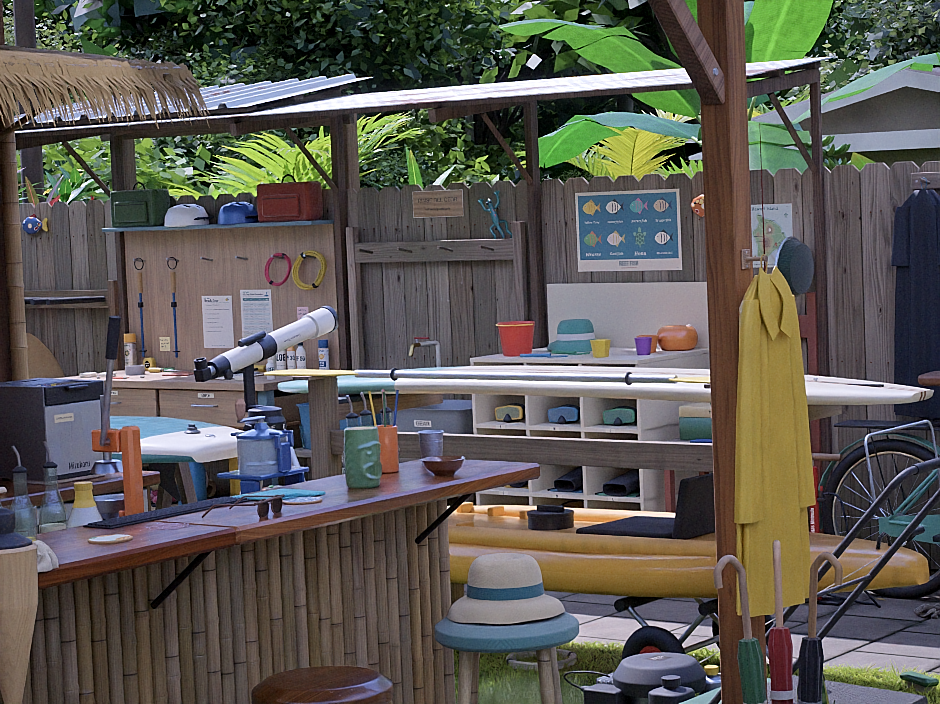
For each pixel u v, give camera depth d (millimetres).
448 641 5184
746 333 5551
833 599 9176
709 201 5688
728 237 5663
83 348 12550
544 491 9978
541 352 10263
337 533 5450
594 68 47126
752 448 5547
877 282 9594
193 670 5050
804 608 9084
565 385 7744
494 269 10805
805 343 9824
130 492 5124
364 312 11311
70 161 32630
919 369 9414
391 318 11208
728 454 5713
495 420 10234
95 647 4813
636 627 8843
